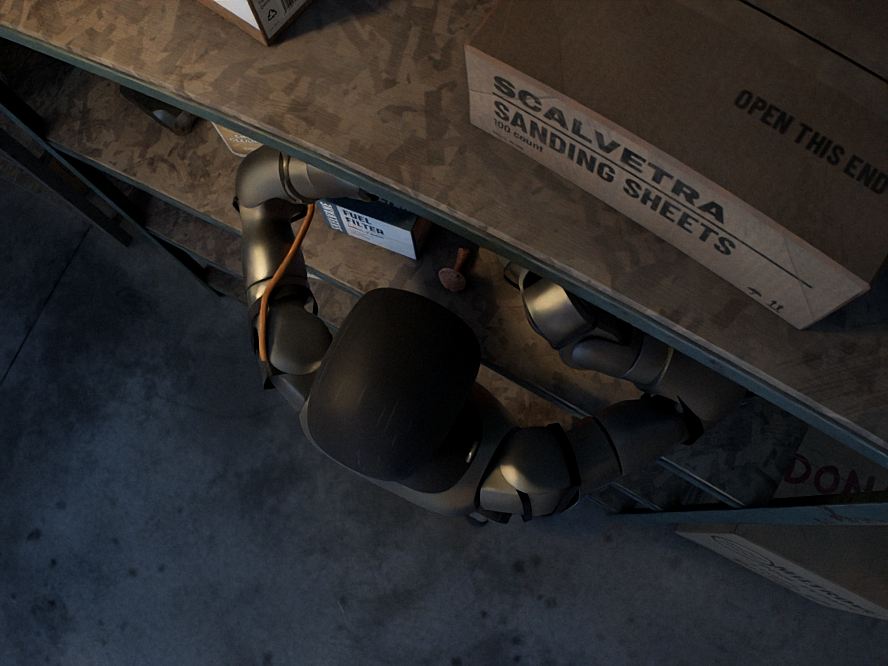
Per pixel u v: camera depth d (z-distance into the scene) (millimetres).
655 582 1652
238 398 1938
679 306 476
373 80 545
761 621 1583
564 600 1697
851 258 365
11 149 1483
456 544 1771
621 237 490
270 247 751
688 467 845
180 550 1930
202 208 1029
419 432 524
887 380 438
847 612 1538
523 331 909
